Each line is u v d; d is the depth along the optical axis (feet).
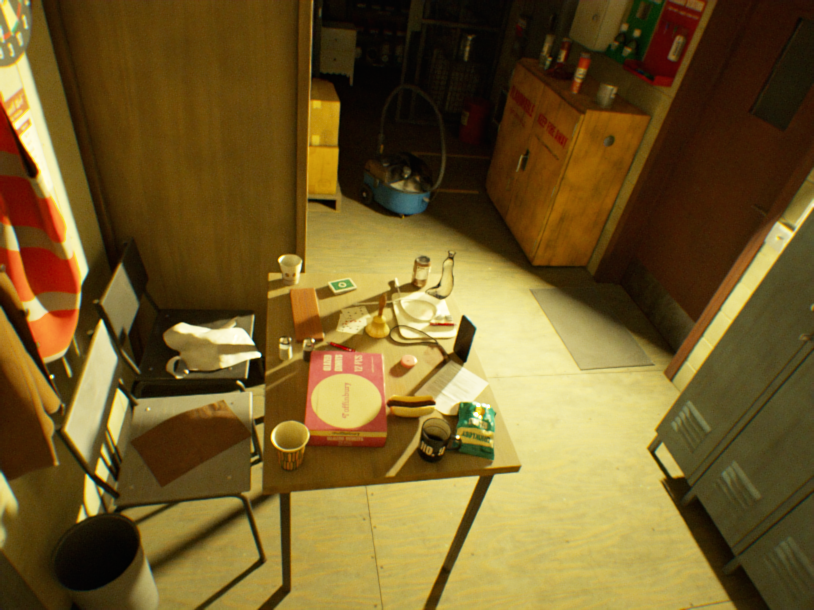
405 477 4.454
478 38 17.222
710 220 9.299
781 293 5.817
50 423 3.337
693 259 9.706
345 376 4.910
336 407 4.607
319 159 11.794
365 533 6.514
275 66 5.463
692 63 8.926
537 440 8.064
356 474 4.373
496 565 6.432
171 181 6.063
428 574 6.228
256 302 7.441
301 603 5.774
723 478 6.621
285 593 5.831
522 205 12.069
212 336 6.373
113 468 6.453
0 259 3.344
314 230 11.858
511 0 16.037
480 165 16.186
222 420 5.724
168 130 5.684
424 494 7.060
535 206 11.441
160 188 6.093
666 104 9.605
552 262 11.900
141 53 5.150
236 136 5.865
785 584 5.753
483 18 17.194
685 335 9.916
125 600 4.760
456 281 11.094
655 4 9.778
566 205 10.930
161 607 5.532
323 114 11.273
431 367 5.492
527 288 11.277
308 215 12.336
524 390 8.867
